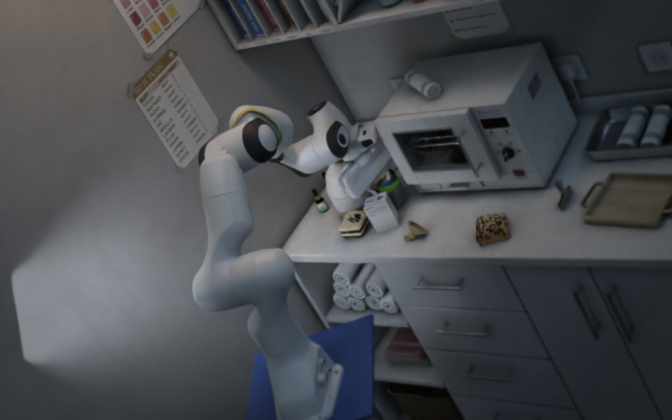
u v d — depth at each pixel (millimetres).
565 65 2850
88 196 2677
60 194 2617
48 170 2599
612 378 2654
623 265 2378
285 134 2658
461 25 2986
